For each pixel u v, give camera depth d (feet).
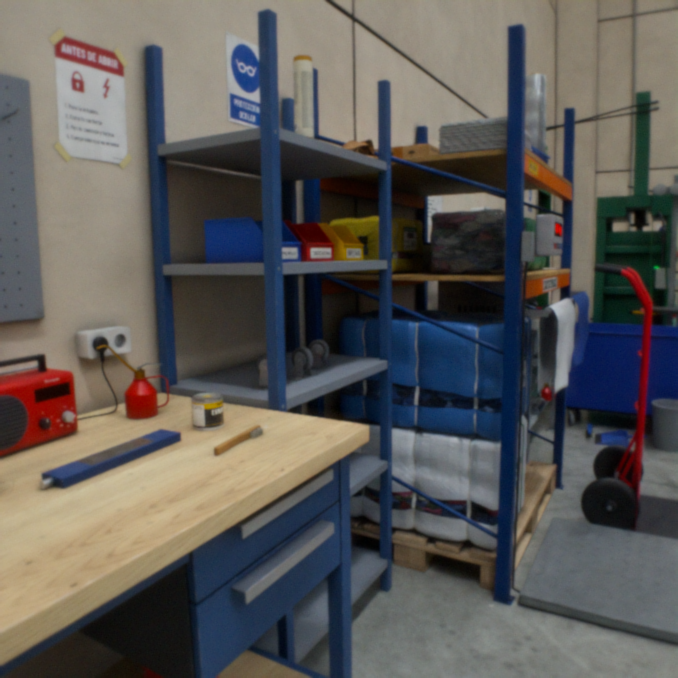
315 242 5.956
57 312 4.549
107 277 4.953
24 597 2.101
